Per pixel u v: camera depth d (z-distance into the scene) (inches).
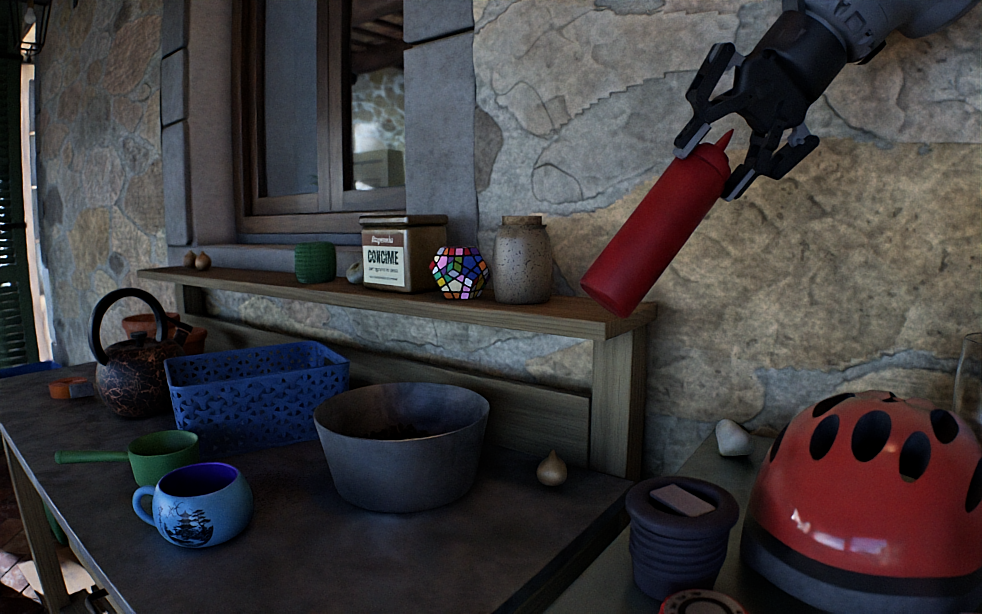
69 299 96.69
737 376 27.19
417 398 31.87
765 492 14.89
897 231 21.94
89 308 88.40
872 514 11.67
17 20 72.44
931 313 21.40
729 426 23.44
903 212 21.66
